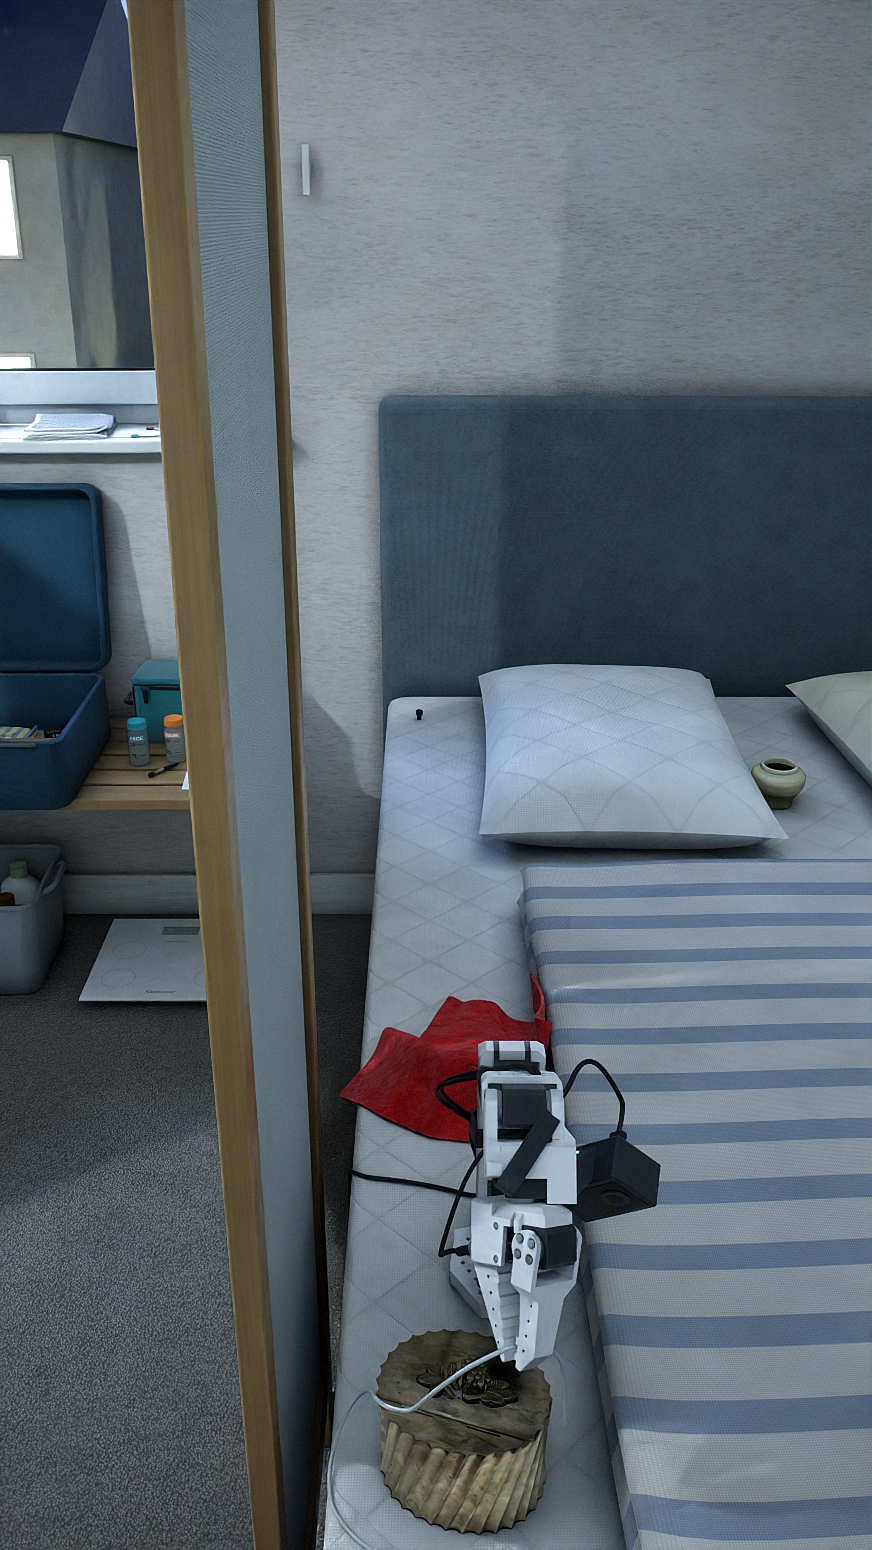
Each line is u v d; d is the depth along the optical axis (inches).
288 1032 45.32
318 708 100.77
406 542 92.25
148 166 23.83
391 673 96.35
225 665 28.96
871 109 83.72
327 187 85.63
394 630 94.92
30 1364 65.46
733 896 60.81
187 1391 64.00
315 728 101.46
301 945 49.66
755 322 89.15
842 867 63.41
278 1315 42.07
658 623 94.73
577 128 84.20
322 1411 56.14
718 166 85.13
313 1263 55.08
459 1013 57.19
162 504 94.25
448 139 84.46
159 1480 59.43
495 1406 35.08
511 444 89.45
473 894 68.33
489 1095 32.73
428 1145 49.97
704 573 93.20
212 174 29.15
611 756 73.92
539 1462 35.54
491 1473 34.11
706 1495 32.39
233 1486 59.17
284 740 44.13
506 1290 32.40
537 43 82.18
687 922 58.62
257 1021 37.04
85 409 97.59
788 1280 38.91
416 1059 52.10
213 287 29.35
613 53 82.41
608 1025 51.23
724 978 54.31
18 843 105.55
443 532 91.96
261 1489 38.43
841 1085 47.65
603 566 92.98
